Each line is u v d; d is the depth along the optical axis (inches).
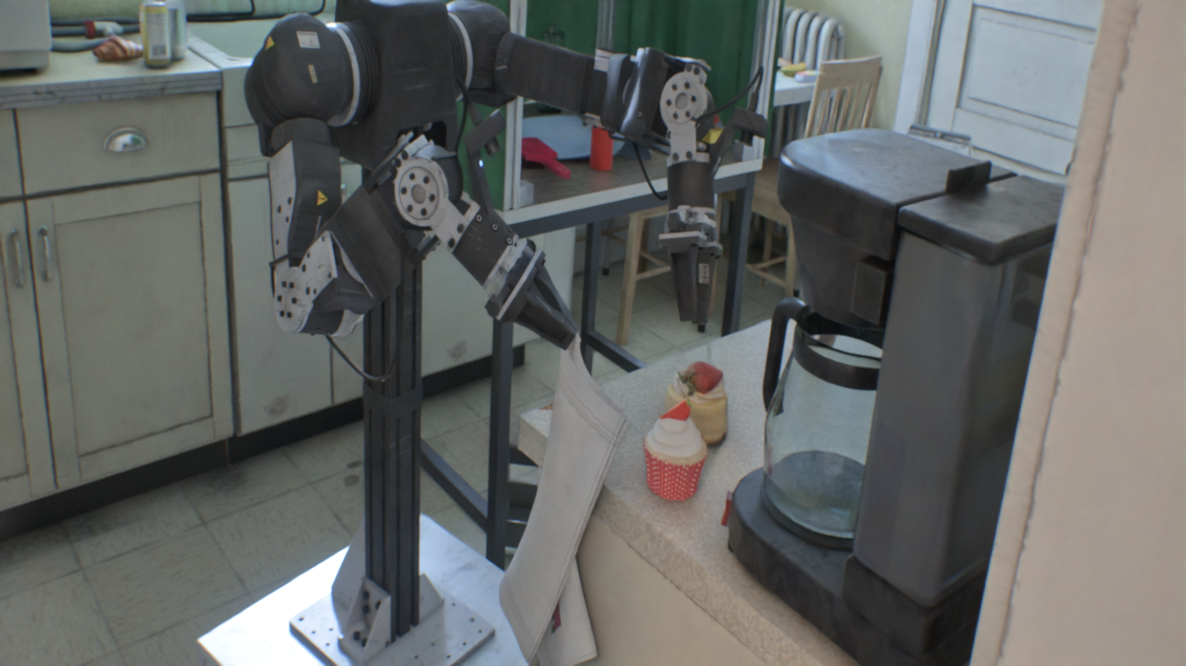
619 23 116.61
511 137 79.06
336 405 118.72
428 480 111.94
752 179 101.86
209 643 58.34
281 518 103.66
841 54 165.26
